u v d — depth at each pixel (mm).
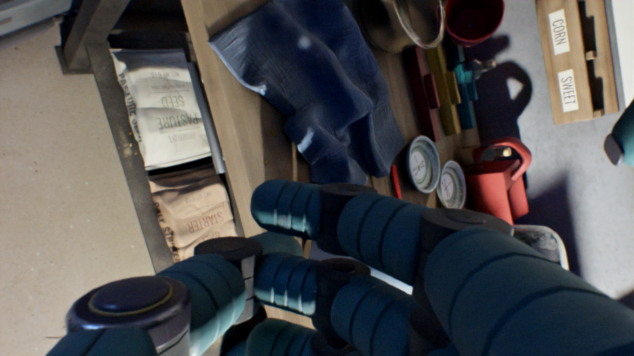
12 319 878
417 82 598
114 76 888
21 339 887
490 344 65
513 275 71
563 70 618
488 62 620
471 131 766
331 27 446
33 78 945
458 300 78
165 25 1202
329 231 143
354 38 458
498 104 764
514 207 753
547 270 72
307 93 438
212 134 440
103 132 1048
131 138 904
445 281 86
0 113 894
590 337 51
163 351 107
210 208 967
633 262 667
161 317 105
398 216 120
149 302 107
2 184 886
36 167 934
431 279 95
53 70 977
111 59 887
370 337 126
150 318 103
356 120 476
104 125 1052
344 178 439
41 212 934
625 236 666
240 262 154
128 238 1071
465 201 720
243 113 375
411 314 122
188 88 949
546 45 626
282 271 159
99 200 1027
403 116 587
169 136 907
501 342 61
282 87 412
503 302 67
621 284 689
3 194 885
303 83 435
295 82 427
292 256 168
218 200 985
